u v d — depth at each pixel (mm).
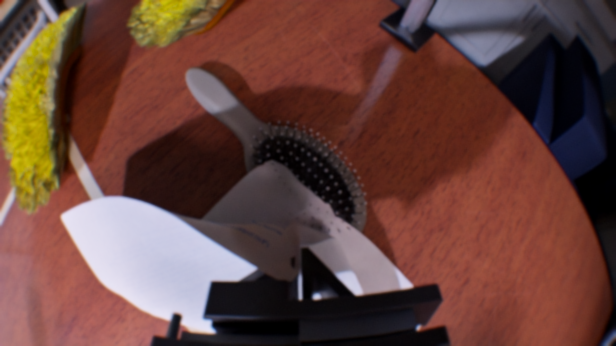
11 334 152
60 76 214
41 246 201
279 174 197
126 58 270
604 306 202
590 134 350
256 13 296
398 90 274
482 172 254
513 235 236
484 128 270
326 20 298
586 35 516
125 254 168
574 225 244
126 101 253
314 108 261
